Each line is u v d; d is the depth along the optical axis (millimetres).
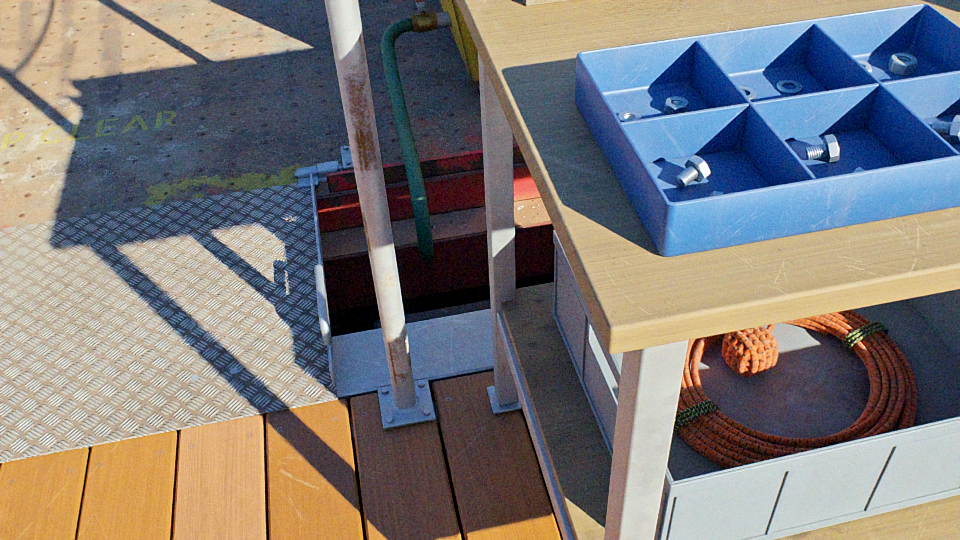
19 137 2180
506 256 1248
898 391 1105
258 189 1965
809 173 543
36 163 2090
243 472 1402
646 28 785
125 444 1453
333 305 2033
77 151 2122
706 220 535
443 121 2157
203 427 1473
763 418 1118
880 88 619
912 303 1257
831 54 673
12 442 1458
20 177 2049
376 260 1240
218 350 1597
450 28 2292
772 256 549
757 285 530
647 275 541
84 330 1650
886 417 1074
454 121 2155
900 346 1200
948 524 1005
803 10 799
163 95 2308
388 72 2073
